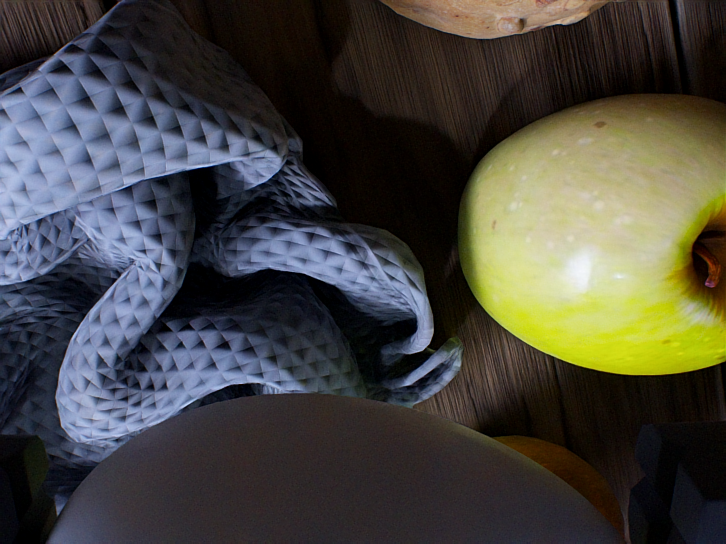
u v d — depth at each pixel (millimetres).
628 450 297
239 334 200
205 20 222
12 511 85
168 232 188
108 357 196
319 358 210
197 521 76
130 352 200
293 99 233
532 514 82
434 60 242
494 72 248
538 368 278
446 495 80
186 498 78
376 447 82
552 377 280
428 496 79
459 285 262
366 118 240
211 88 177
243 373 197
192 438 84
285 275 220
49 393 230
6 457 88
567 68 254
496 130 252
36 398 229
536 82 252
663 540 94
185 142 171
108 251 191
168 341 204
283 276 220
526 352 275
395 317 242
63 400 200
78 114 158
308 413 86
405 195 250
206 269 221
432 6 214
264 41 227
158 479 80
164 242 187
